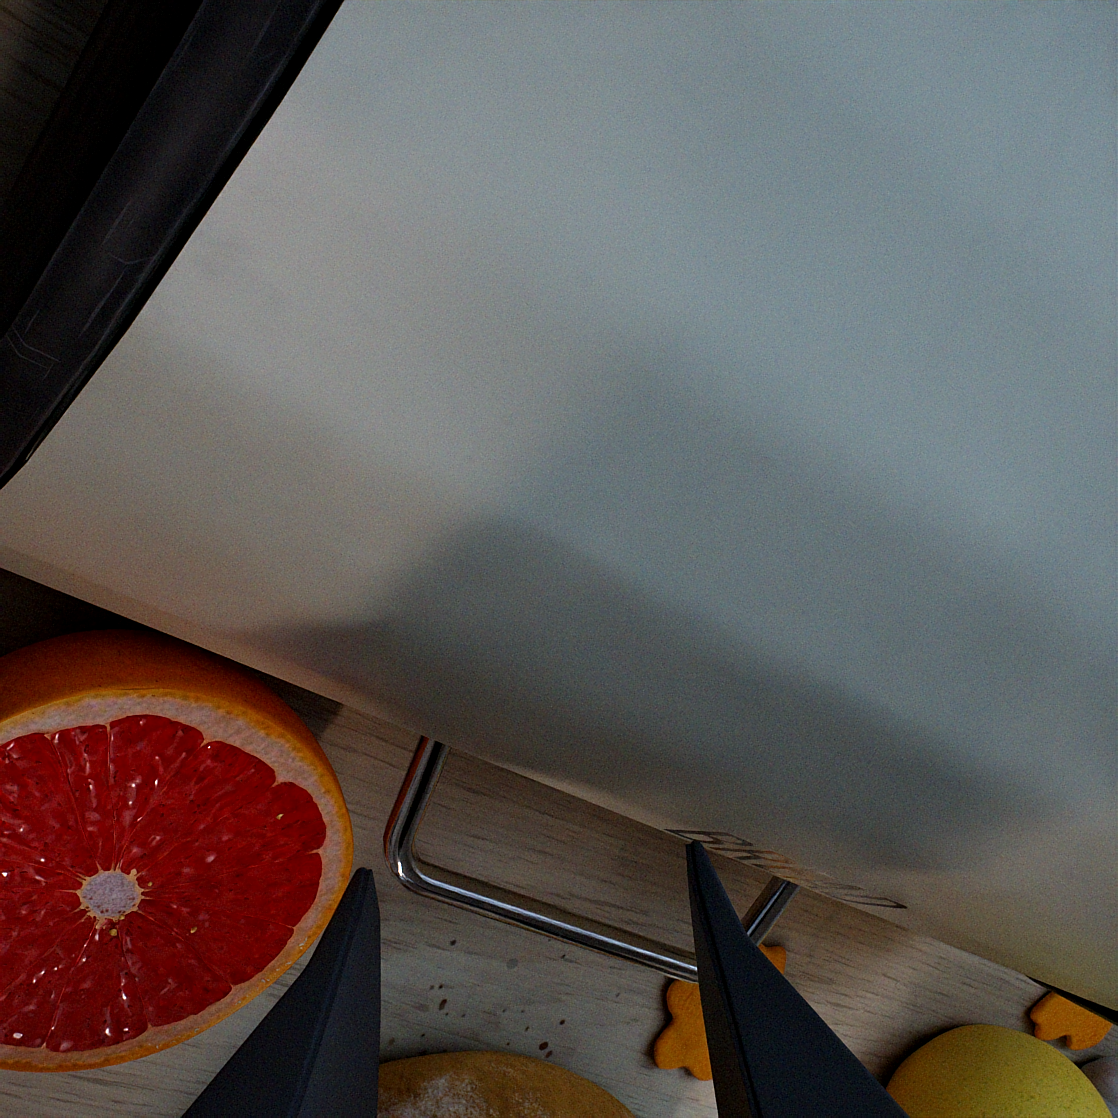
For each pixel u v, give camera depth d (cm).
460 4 11.9
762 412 15.3
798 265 14.1
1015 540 17.3
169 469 16.1
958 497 16.6
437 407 15.0
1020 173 14.0
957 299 14.7
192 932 29.2
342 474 15.9
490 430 15.3
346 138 12.4
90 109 16.2
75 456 16.0
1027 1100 43.7
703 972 22.3
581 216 13.3
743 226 13.7
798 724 20.5
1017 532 17.2
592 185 13.2
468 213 13.1
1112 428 16.3
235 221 13.1
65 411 15.3
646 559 17.1
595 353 14.5
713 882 22.5
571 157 12.9
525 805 37.6
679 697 20.1
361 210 13.0
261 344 14.2
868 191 13.7
